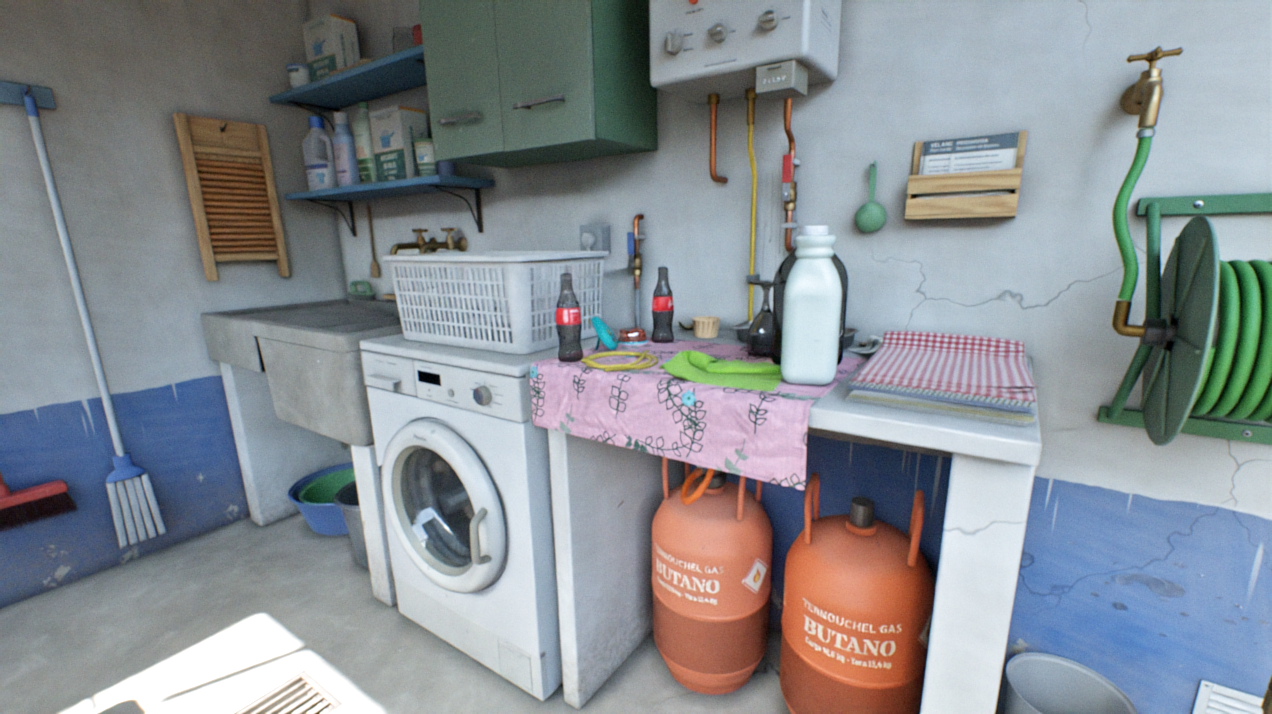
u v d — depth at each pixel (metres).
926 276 1.161
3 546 1.701
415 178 1.708
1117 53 0.930
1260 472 0.936
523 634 1.298
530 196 1.746
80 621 1.647
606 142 1.322
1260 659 0.985
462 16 1.380
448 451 1.240
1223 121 0.878
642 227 1.533
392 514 1.445
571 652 1.273
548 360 1.111
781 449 0.811
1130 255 0.818
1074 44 0.958
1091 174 0.980
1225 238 0.903
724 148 1.353
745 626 1.277
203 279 2.042
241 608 1.693
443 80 1.465
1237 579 0.980
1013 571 0.715
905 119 1.124
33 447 1.729
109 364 1.854
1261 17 0.834
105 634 1.590
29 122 1.643
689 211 1.442
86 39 1.721
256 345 1.787
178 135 1.906
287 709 1.324
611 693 1.352
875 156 1.169
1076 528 1.101
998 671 0.751
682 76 1.147
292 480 2.252
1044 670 1.125
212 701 1.350
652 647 1.501
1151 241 0.894
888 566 1.056
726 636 1.267
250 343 1.800
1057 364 1.064
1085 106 0.966
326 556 1.966
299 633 1.580
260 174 2.118
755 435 0.831
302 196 2.117
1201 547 0.999
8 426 1.680
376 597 1.725
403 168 1.817
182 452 2.051
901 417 0.735
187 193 1.973
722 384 0.904
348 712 1.311
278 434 2.187
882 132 1.152
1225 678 1.018
